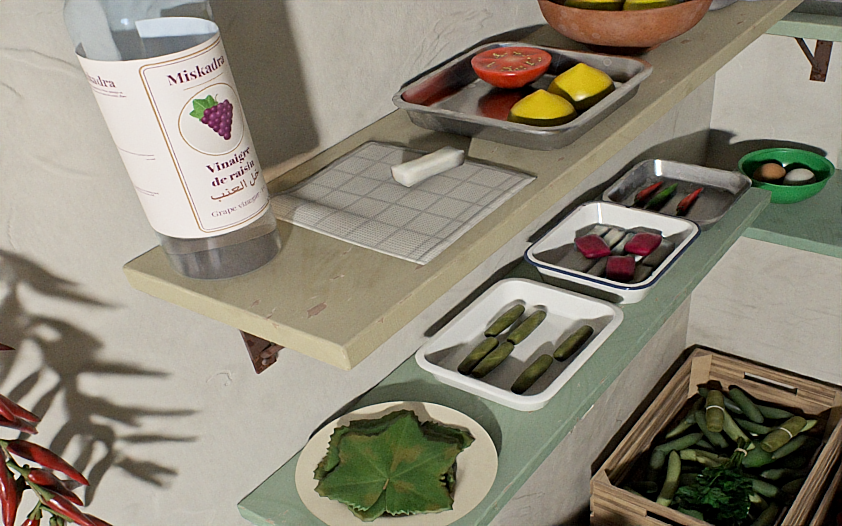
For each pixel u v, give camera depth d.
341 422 0.855
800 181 1.306
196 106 0.489
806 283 1.592
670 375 1.849
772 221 1.299
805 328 1.658
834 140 1.388
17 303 0.550
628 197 1.196
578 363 0.874
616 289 0.979
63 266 0.567
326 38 0.686
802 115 1.390
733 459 1.620
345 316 0.531
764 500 1.566
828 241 1.243
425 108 0.714
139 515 0.705
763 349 1.750
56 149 0.534
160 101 0.479
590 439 1.567
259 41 0.632
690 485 1.571
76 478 0.528
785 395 1.748
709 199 1.173
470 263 0.589
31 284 0.553
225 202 0.533
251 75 0.638
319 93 0.701
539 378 0.903
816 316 1.627
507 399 0.843
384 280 0.559
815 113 1.376
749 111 1.436
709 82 1.415
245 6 0.611
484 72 0.768
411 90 0.755
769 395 1.772
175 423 0.701
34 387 0.582
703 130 1.473
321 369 0.835
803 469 1.713
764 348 1.747
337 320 0.528
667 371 1.819
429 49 0.796
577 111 0.744
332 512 0.763
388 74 0.761
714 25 0.894
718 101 1.455
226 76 0.502
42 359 0.579
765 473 1.606
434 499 0.761
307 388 0.827
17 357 0.563
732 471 1.580
